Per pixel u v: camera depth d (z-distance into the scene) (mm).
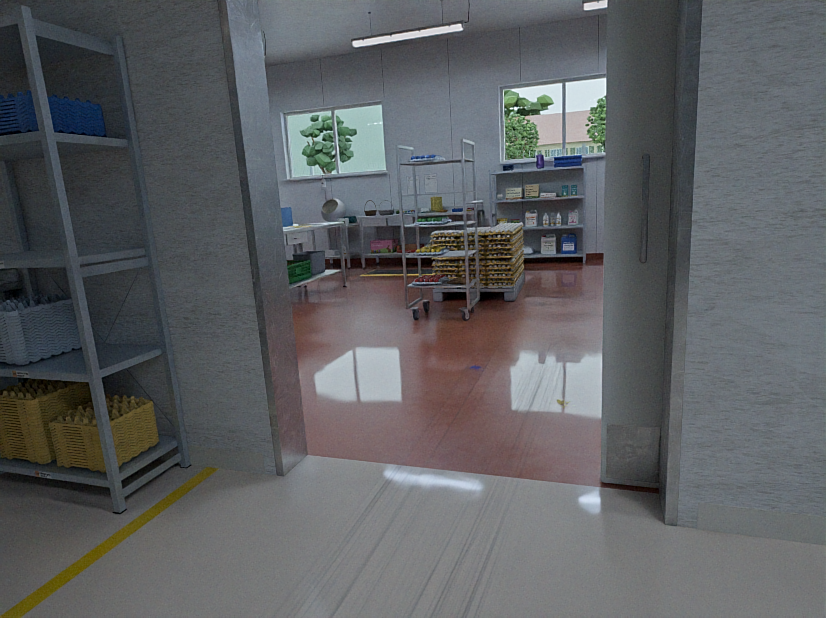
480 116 8679
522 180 8690
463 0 6924
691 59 1536
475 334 4493
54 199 1877
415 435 2666
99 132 2100
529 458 2371
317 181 9829
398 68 8924
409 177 9265
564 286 6420
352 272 8779
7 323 2145
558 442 2503
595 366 3522
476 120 8712
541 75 8264
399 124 9123
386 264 9562
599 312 5006
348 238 9883
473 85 8609
